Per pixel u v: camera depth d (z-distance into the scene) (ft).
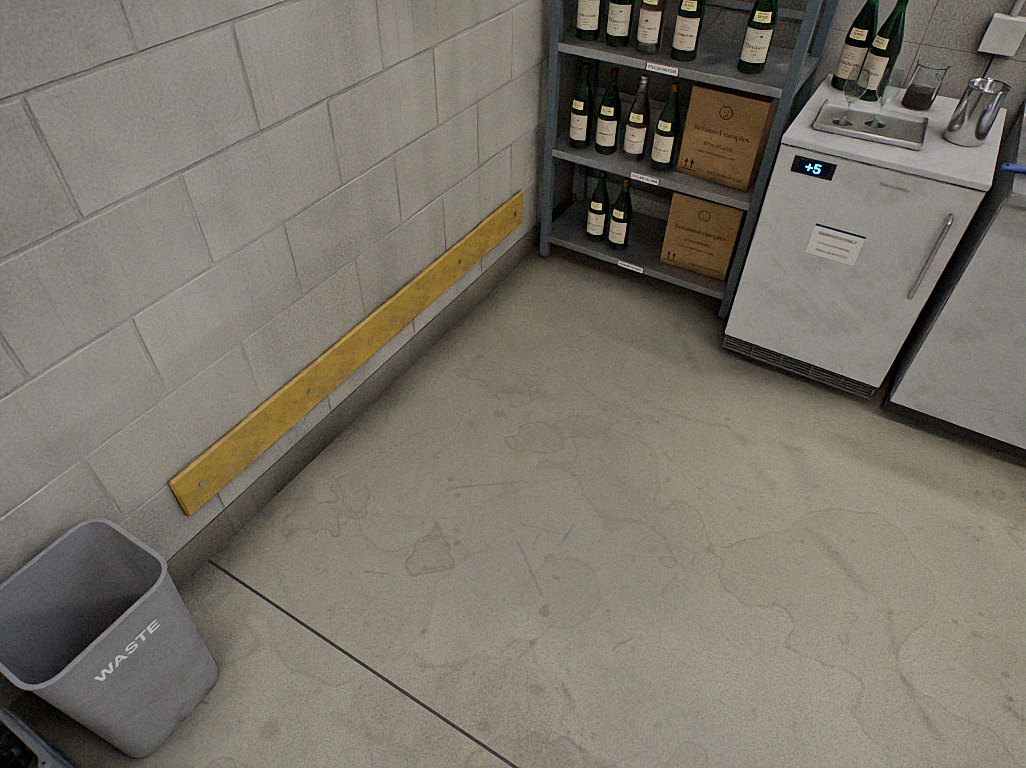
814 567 6.417
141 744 5.041
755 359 8.504
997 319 6.405
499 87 7.767
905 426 7.711
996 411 6.946
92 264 4.367
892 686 5.629
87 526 4.810
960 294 6.446
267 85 5.014
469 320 9.017
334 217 6.171
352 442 7.486
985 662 5.778
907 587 6.275
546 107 8.544
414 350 8.294
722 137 7.870
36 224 3.983
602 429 7.647
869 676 5.687
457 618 6.030
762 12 6.853
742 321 8.066
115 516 5.285
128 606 5.409
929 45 7.189
